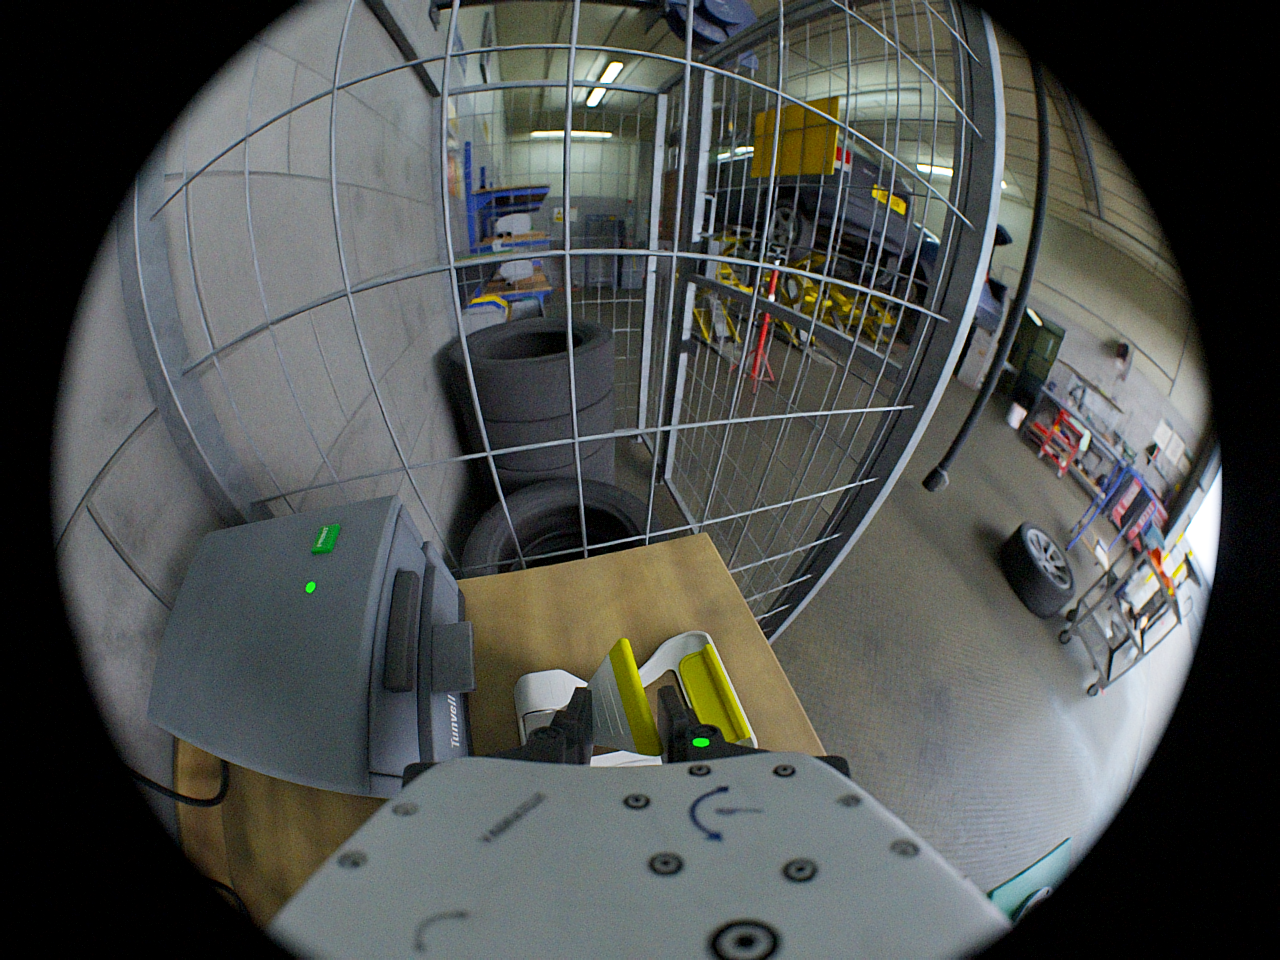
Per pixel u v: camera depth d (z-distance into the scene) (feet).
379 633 0.352
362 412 1.713
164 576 0.261
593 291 19.903
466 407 3.413
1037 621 3.080
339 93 0.524
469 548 2.913
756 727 0.569
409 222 2.266
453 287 0.567
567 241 0.581
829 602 3.998
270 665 0.240
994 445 8.342
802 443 6.977
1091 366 5.484
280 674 0.238
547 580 0.840
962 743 2.103
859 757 2.388
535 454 3.608
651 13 1.415
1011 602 3.543
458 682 0.444
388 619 0.387
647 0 1.168
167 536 0.299
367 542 0.429
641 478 5.805
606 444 4.310
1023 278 2.408
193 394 0.370
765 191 7.267
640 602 0.808
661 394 0.904
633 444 6.568
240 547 0.363
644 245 24.498
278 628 0.284
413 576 0.447
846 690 3.039
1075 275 4.581
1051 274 6.107
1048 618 3.035
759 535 4.916
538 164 19.735
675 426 0.996
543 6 2.822
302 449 1.082
